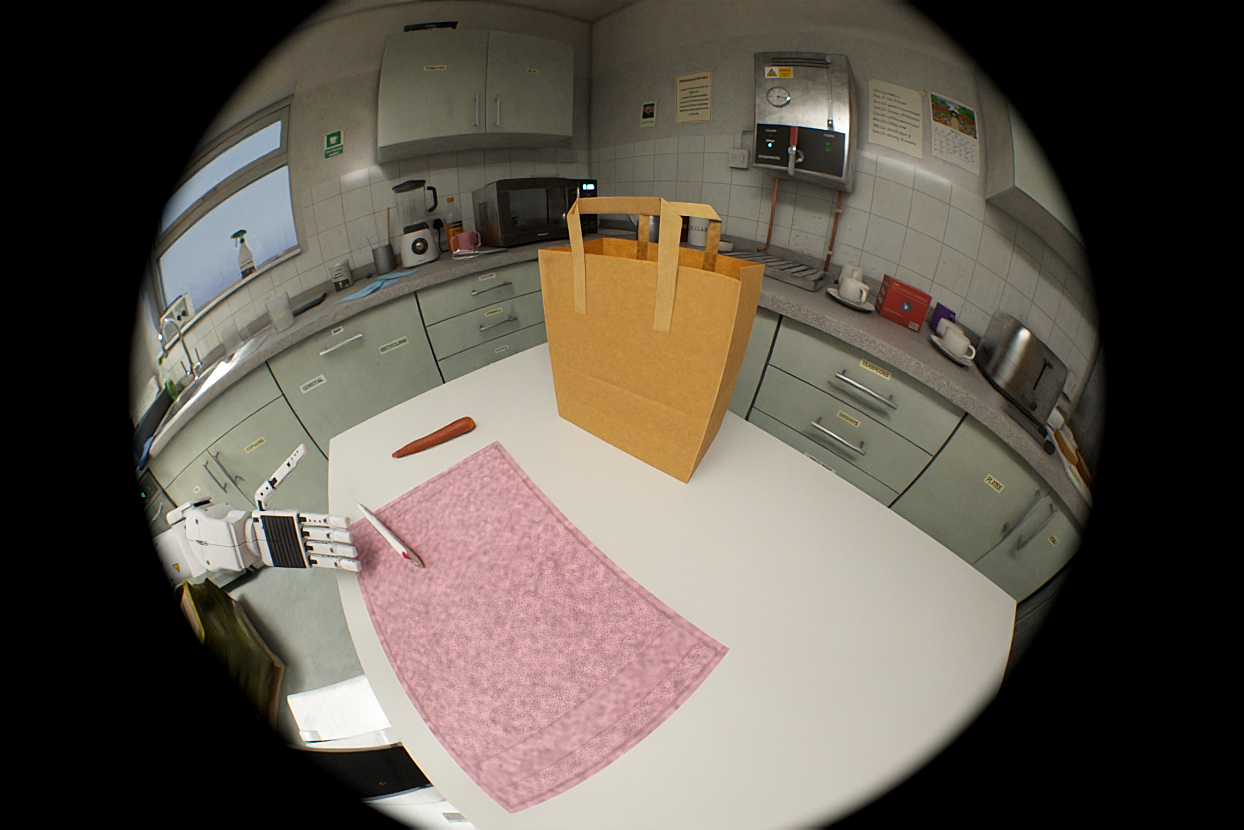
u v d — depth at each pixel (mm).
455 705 139
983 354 352
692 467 379
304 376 573
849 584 245
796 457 438
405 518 323
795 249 931
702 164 1022
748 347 696
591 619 248
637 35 734
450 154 949
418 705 123
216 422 291
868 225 664
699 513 364
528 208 996
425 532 312
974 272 397
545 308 395
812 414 621
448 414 517
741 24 437
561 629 236
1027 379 188
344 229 785
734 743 115
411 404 538
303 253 675
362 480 364
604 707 164
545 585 278
